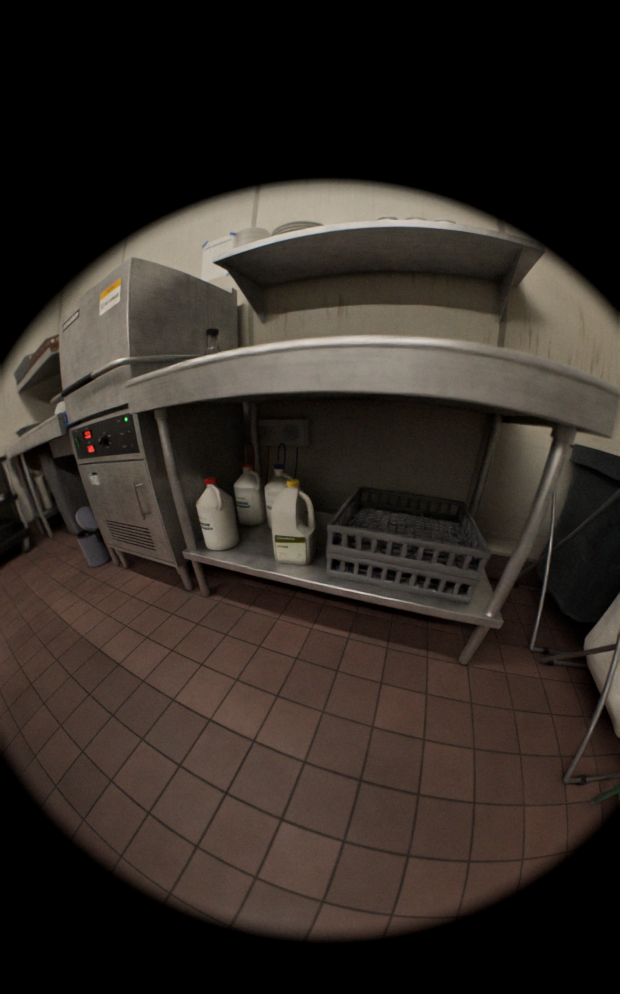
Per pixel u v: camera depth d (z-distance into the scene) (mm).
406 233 454
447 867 330
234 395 532
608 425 312
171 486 835
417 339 373
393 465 1202
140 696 683
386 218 426
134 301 490
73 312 502
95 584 1164
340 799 497
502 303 632
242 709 695
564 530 874
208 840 381
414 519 1049
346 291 830
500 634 964
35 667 664
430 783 519
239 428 1236
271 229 688
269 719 675
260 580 1265
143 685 719
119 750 521
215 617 1026
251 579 1270
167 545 984
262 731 642
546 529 1088
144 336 593
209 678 777
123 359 543
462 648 909
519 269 468
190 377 534
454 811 449
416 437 1098
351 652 899
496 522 1169
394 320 853
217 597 1138
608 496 603
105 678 712
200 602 1102
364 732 650
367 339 397
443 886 289
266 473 1448
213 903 244
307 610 1087
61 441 1008
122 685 704
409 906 259
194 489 1044
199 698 711
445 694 746
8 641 718
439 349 369
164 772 503
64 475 1458
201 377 527
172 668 794
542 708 659
